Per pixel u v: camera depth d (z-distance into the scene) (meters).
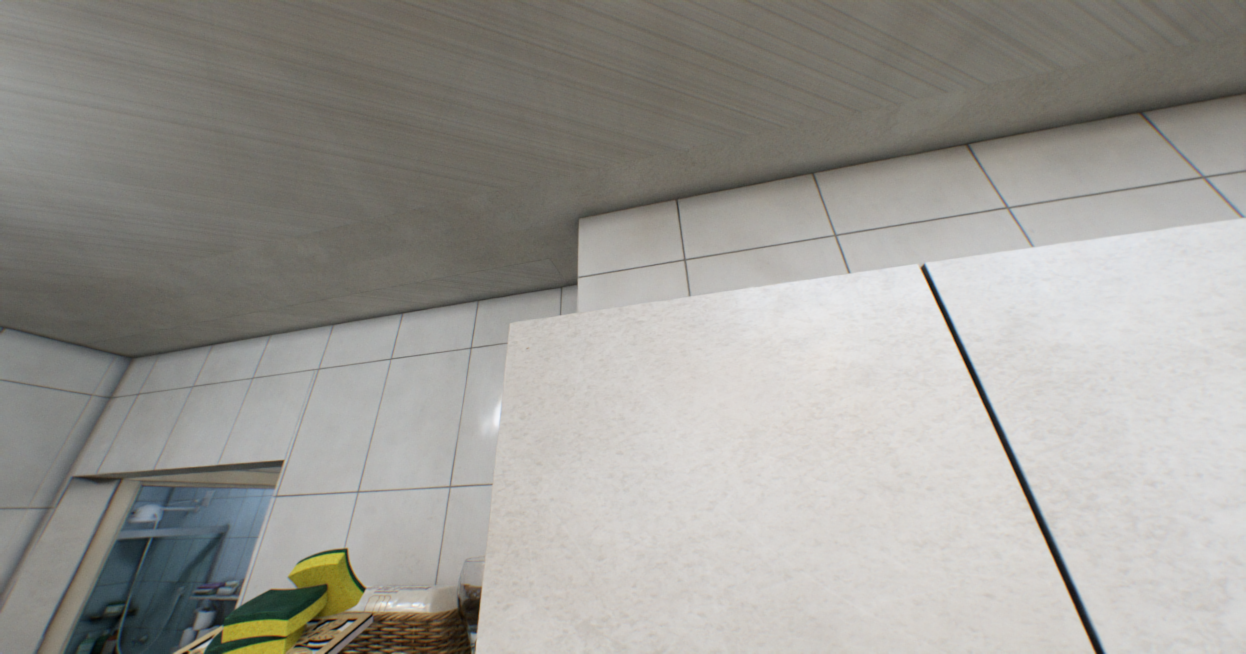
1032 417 0.299
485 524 0.967
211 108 0.645
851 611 0.275
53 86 0.597
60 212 0.842
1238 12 0.562
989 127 0.742
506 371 0.430
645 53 0.597
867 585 0.279
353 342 1.346
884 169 0.796
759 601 0.290
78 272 1.047
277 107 0.650
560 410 0.395
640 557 0.321
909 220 0.733
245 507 3.182
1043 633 0.248
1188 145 0.669
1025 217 0.684
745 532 0.311
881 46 0.599
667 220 0.872
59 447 1.398
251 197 0.832
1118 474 0.272
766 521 0.311
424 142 0.727
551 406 0.399
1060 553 0.262
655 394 0.379
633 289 0.814
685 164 0.802
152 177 0.769
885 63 0.623
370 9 0.528
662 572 0.313
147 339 1.454
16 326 1.313
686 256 0.818
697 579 0.305
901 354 0.341
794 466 0.323
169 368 1.528
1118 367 0.299
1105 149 0.702
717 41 0.585
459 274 1.144
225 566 2.991
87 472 1.386
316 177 0.791
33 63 0.565
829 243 0.752
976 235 0.690
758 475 0.327
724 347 0.383
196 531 2.942
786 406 0.345
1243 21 0.574
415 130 0.703
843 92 0.667
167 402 1.444
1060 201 0.681
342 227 0.934
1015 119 0.727
